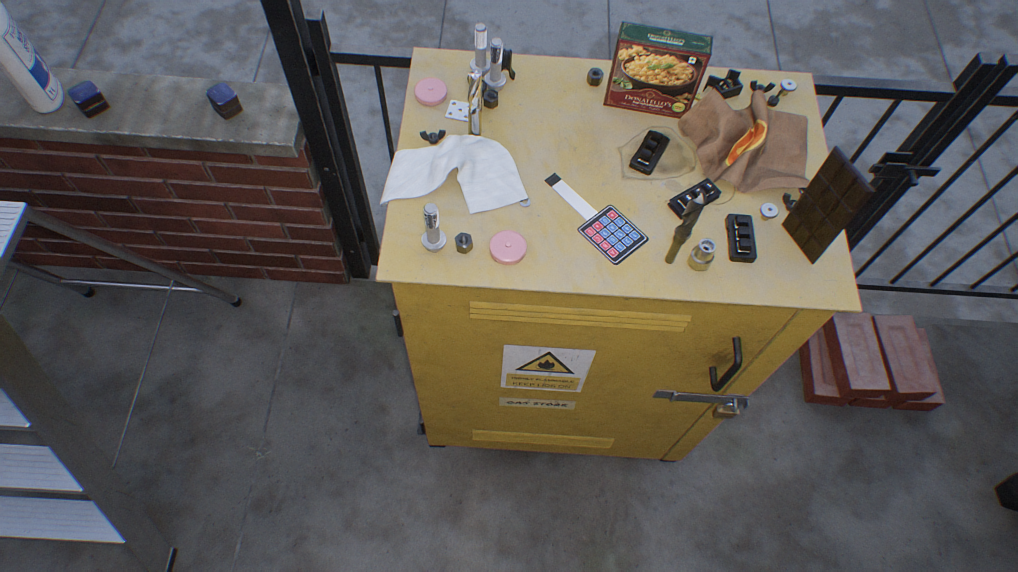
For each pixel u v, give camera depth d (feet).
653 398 4.277
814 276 3.074
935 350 6.292
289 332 6.140
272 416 5.773
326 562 5.252
